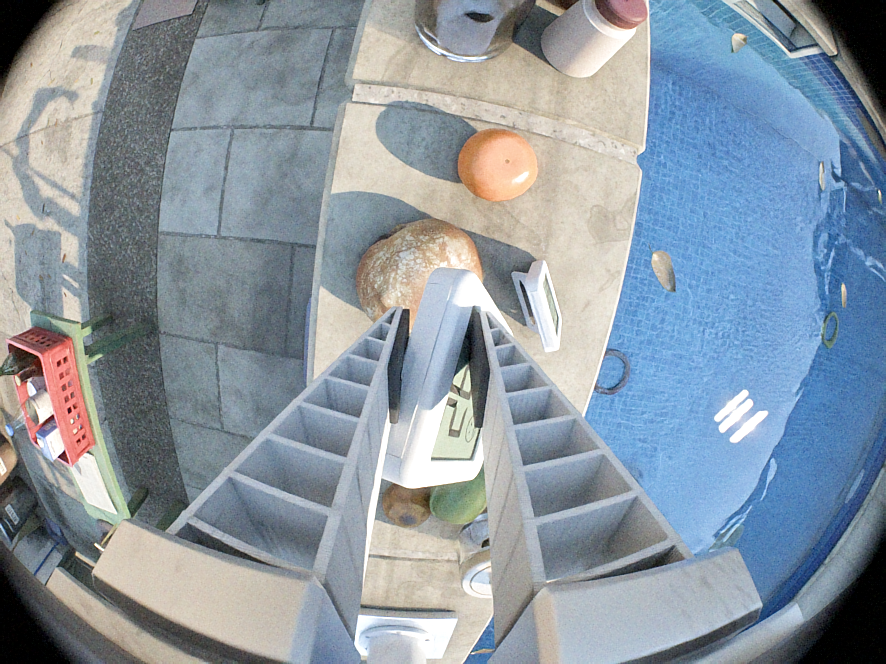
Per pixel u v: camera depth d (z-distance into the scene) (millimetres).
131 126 965
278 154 1073
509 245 313
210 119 1008
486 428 79
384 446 79
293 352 1265
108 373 1240
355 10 937
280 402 1317
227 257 1155
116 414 1299
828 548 1015
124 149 989
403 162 288
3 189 886
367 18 246
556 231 311
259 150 1062
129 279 1139
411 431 87
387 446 88
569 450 62
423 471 90
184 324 1209
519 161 244
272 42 947
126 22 790
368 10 245
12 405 1251
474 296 103
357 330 326
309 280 1199
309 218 1142
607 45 203
